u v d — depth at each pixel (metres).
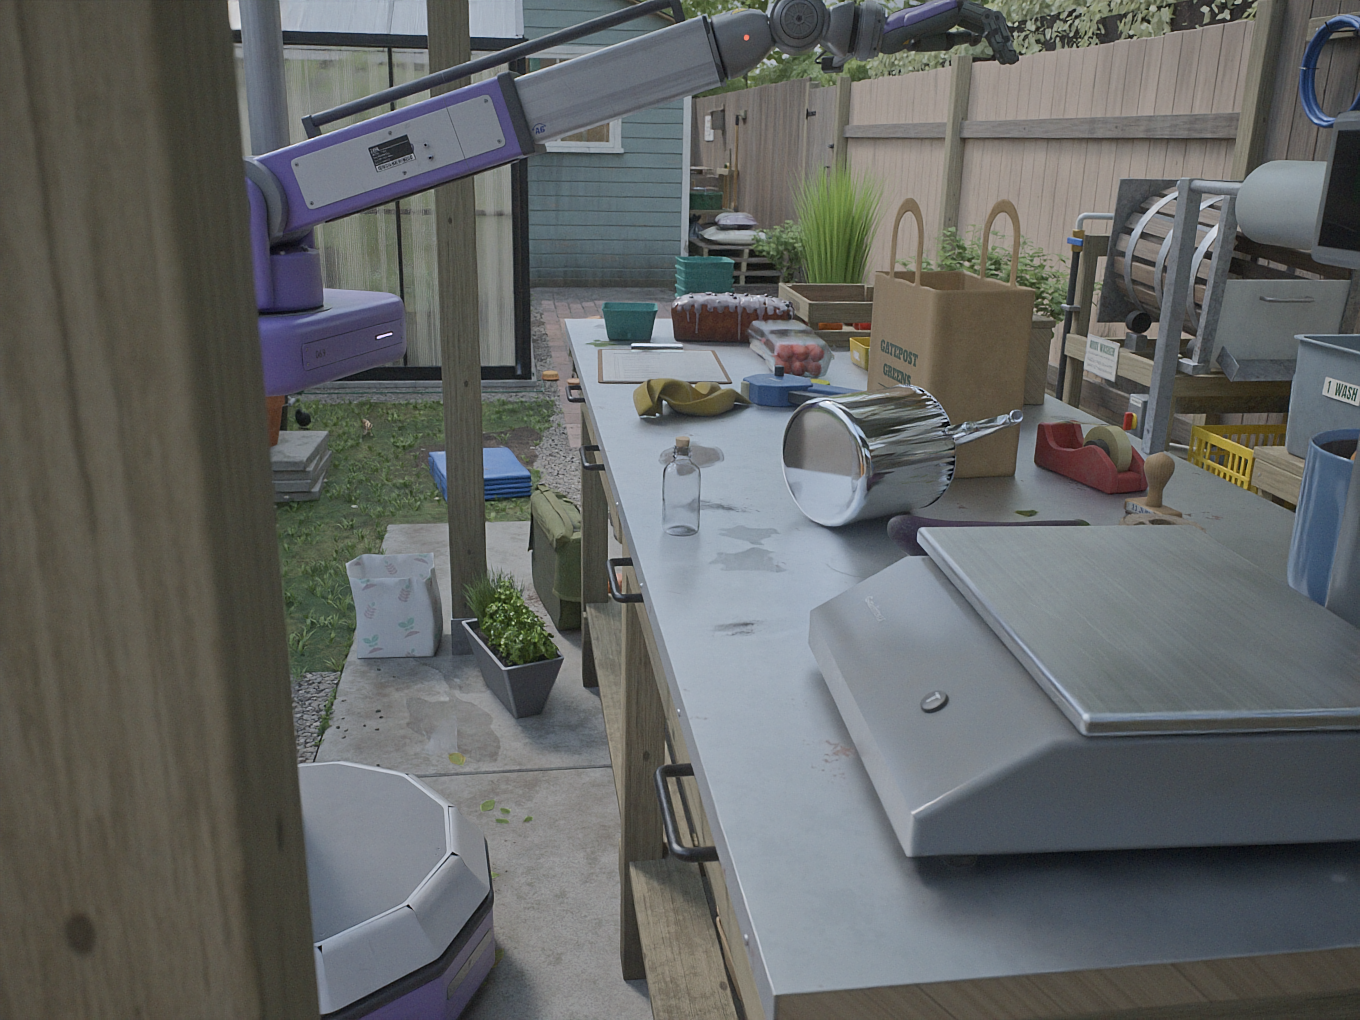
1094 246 3.866
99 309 0.286
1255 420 4.137
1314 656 0.697
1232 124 4.229
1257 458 3.071
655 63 1.341
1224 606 0.771
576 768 2.469
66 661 0.311
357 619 2.926
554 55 9.780
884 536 1.220
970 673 0.729
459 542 2.897
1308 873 0.664
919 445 1.211
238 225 0.348
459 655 2.983
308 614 3.221
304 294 1.443
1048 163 5.765
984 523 1.132
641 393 1.697
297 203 1.397
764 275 10.696
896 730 0.718
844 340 2.344
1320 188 1.180
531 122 1.366
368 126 1.367
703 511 1.290
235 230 0.344
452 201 2.651
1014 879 0.653
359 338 1.513
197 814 0.330
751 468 1.464
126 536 0.303
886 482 1.191
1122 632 0.726
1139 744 0.638
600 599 2.759
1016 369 1.410
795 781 0.749
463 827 1.838
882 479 1.186
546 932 1.951
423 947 1.599
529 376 6.206
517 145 1.367
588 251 10.310
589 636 2.745
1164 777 0.645
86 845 0.328
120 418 0.294
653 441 1.584
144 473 0.299
